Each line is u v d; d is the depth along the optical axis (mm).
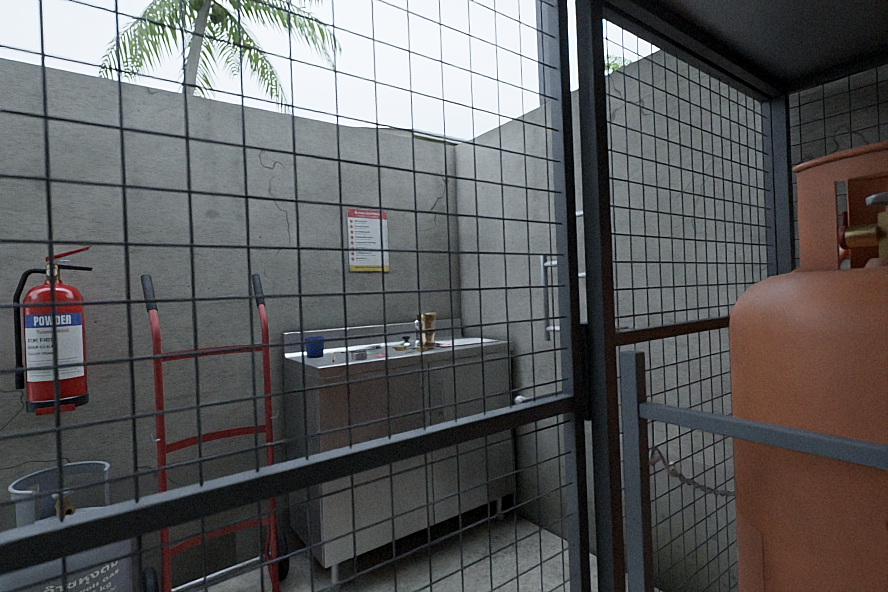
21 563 339
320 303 2029
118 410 1592
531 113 2031
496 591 1642
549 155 1956
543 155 1983
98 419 1559
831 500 516
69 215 1525
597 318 721
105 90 1590
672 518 1568
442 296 2424
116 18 391
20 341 1366
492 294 2284
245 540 1825
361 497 1689
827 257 579
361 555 1905
